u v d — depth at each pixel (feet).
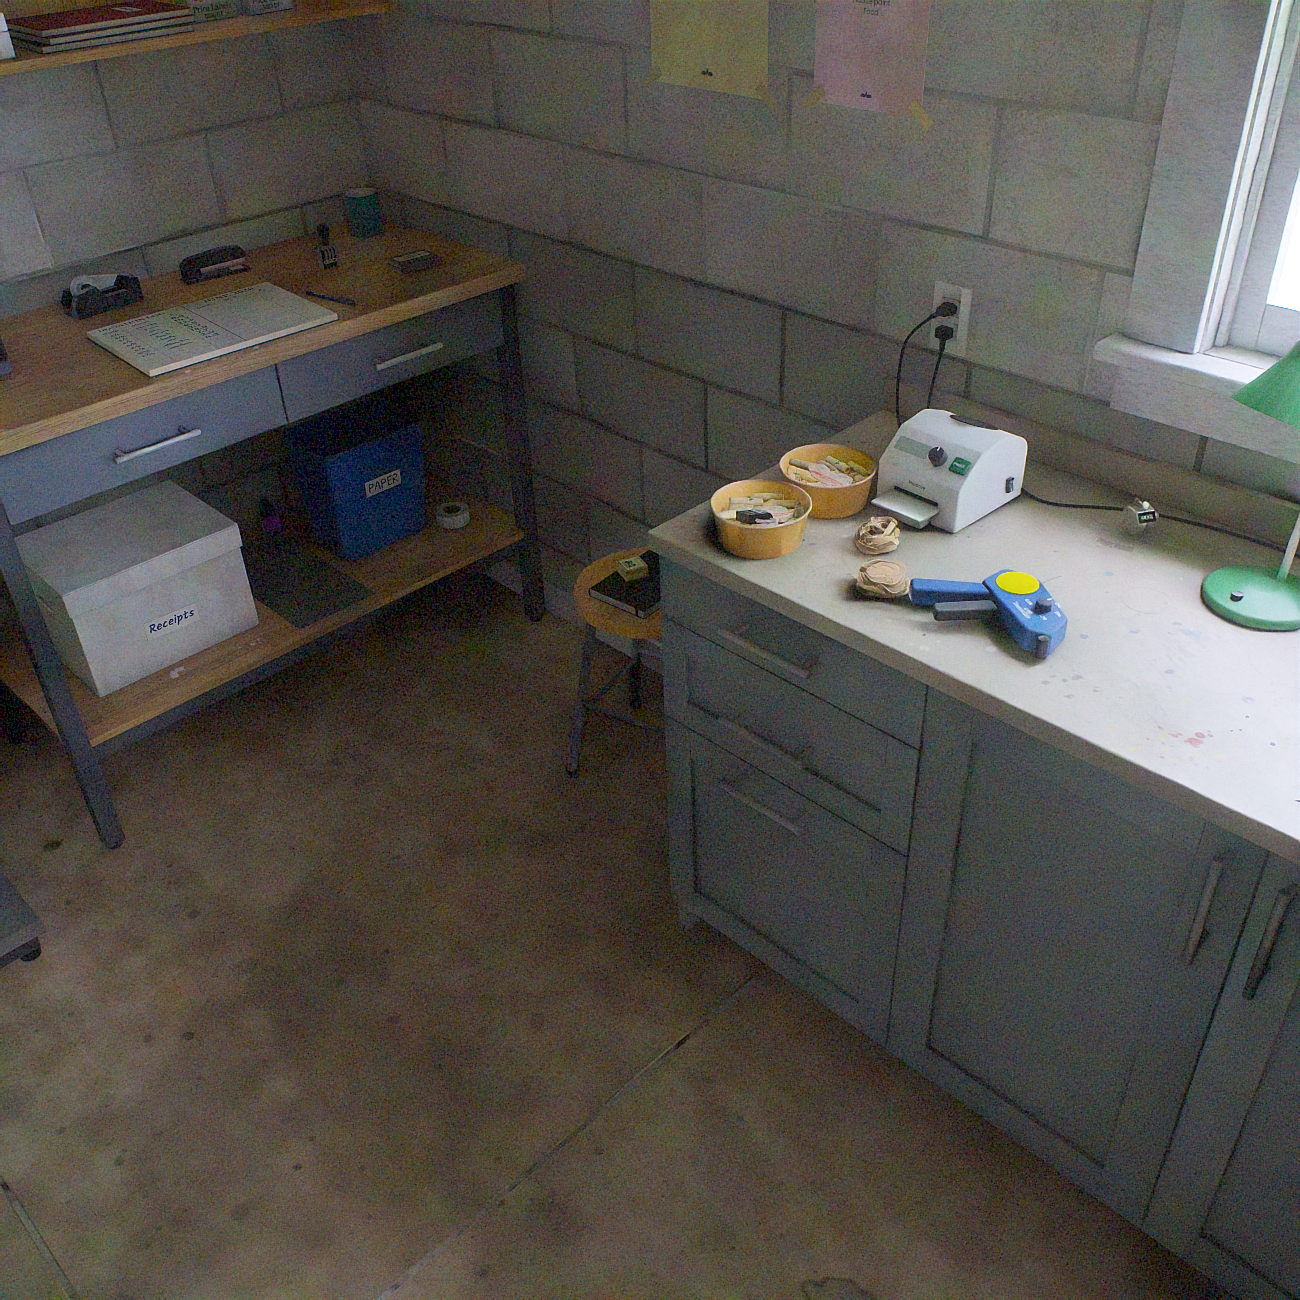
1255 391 4.892
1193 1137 5.441
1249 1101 5.124
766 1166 6.659
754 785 6.666
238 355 7.943
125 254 9.137
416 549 10.261
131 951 8.043
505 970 7.809
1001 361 6.764
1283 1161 5.165
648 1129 6.864
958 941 6.051
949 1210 6.423
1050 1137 6.145
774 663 6.109
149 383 7.620
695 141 7.644
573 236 8.816
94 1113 7.069
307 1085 7.172
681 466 9.041
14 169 8.411
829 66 6.737
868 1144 6.744
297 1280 6.241
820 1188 6.546
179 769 9.514
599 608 8.361
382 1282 6.218
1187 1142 5.480
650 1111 6.956
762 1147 6.751
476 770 9.384
